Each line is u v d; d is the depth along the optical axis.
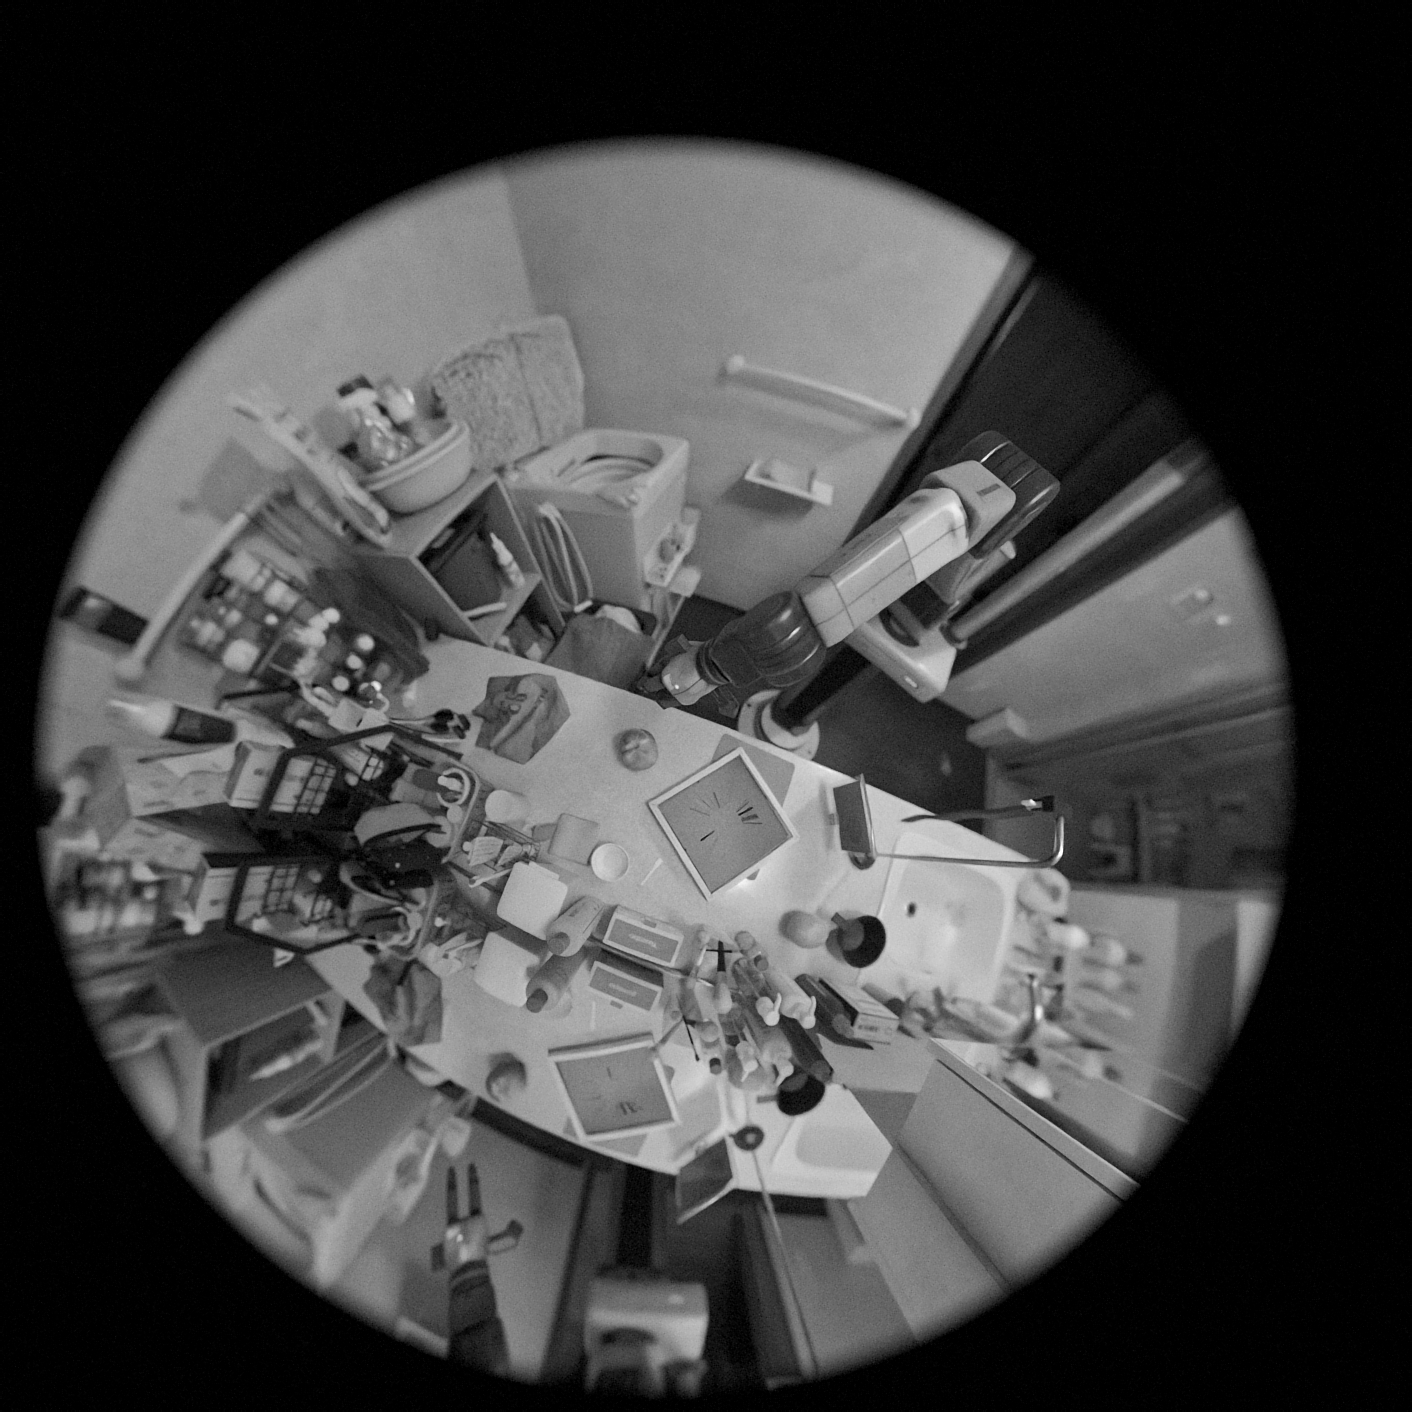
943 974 0.550
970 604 1.811
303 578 0.412
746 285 0.343
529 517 0.840
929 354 0.338
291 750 0.266
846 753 1.460
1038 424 0.717
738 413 0.678
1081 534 0.229
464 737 0.633
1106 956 0.499
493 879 0.575
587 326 0.499
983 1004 0.470
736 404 0.652
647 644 1.088
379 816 0.414
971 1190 0.098
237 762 0.220
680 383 0.631
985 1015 0.444
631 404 0.731
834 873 0.584
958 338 0.278
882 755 1.461
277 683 0.434
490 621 0.792
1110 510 0.178
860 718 1.512
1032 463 0.118
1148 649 0.528
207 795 0.195
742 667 0.292
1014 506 0.138
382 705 0.676
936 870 0.686
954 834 0.602
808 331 0.403
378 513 0.393
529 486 0.714
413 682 0.679
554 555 0.957
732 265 0.307
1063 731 0.980
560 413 0.647
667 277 0.356
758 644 0.236
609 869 0.581
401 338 0.288
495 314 0.392
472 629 0.690
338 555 0.462
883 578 0.190
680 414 0.732
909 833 0.595
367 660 0.658
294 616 0.421
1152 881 0.835
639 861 0.591
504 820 0.534
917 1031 0.467
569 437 0.784
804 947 0.495
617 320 0.476
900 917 0.686
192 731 0.201
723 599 1.592
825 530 0.969
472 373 0.393
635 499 0.693
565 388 0.608
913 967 0.563
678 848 0.574
